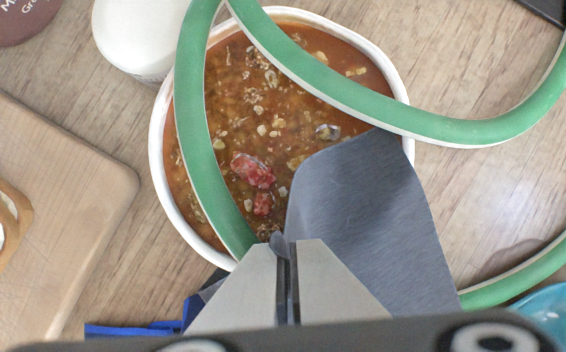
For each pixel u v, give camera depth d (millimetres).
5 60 320
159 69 254
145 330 288
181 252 300
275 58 220
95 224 287
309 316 96
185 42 224
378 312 95
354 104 214
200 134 213
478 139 231
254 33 223
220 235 213
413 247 239
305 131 247
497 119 241
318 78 214
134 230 303
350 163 239
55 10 310
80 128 311
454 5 297
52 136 293
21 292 288
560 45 274
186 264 299
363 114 216
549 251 269
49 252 288
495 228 285
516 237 284
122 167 291
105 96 311
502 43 292
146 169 305
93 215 288
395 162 232
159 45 247
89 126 311
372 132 241
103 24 250
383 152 236
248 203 246
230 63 253
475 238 285
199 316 99
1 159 295
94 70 313
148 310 299
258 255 128
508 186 286
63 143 292
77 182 290
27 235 290
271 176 245
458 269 285
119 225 304
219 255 236
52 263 288
